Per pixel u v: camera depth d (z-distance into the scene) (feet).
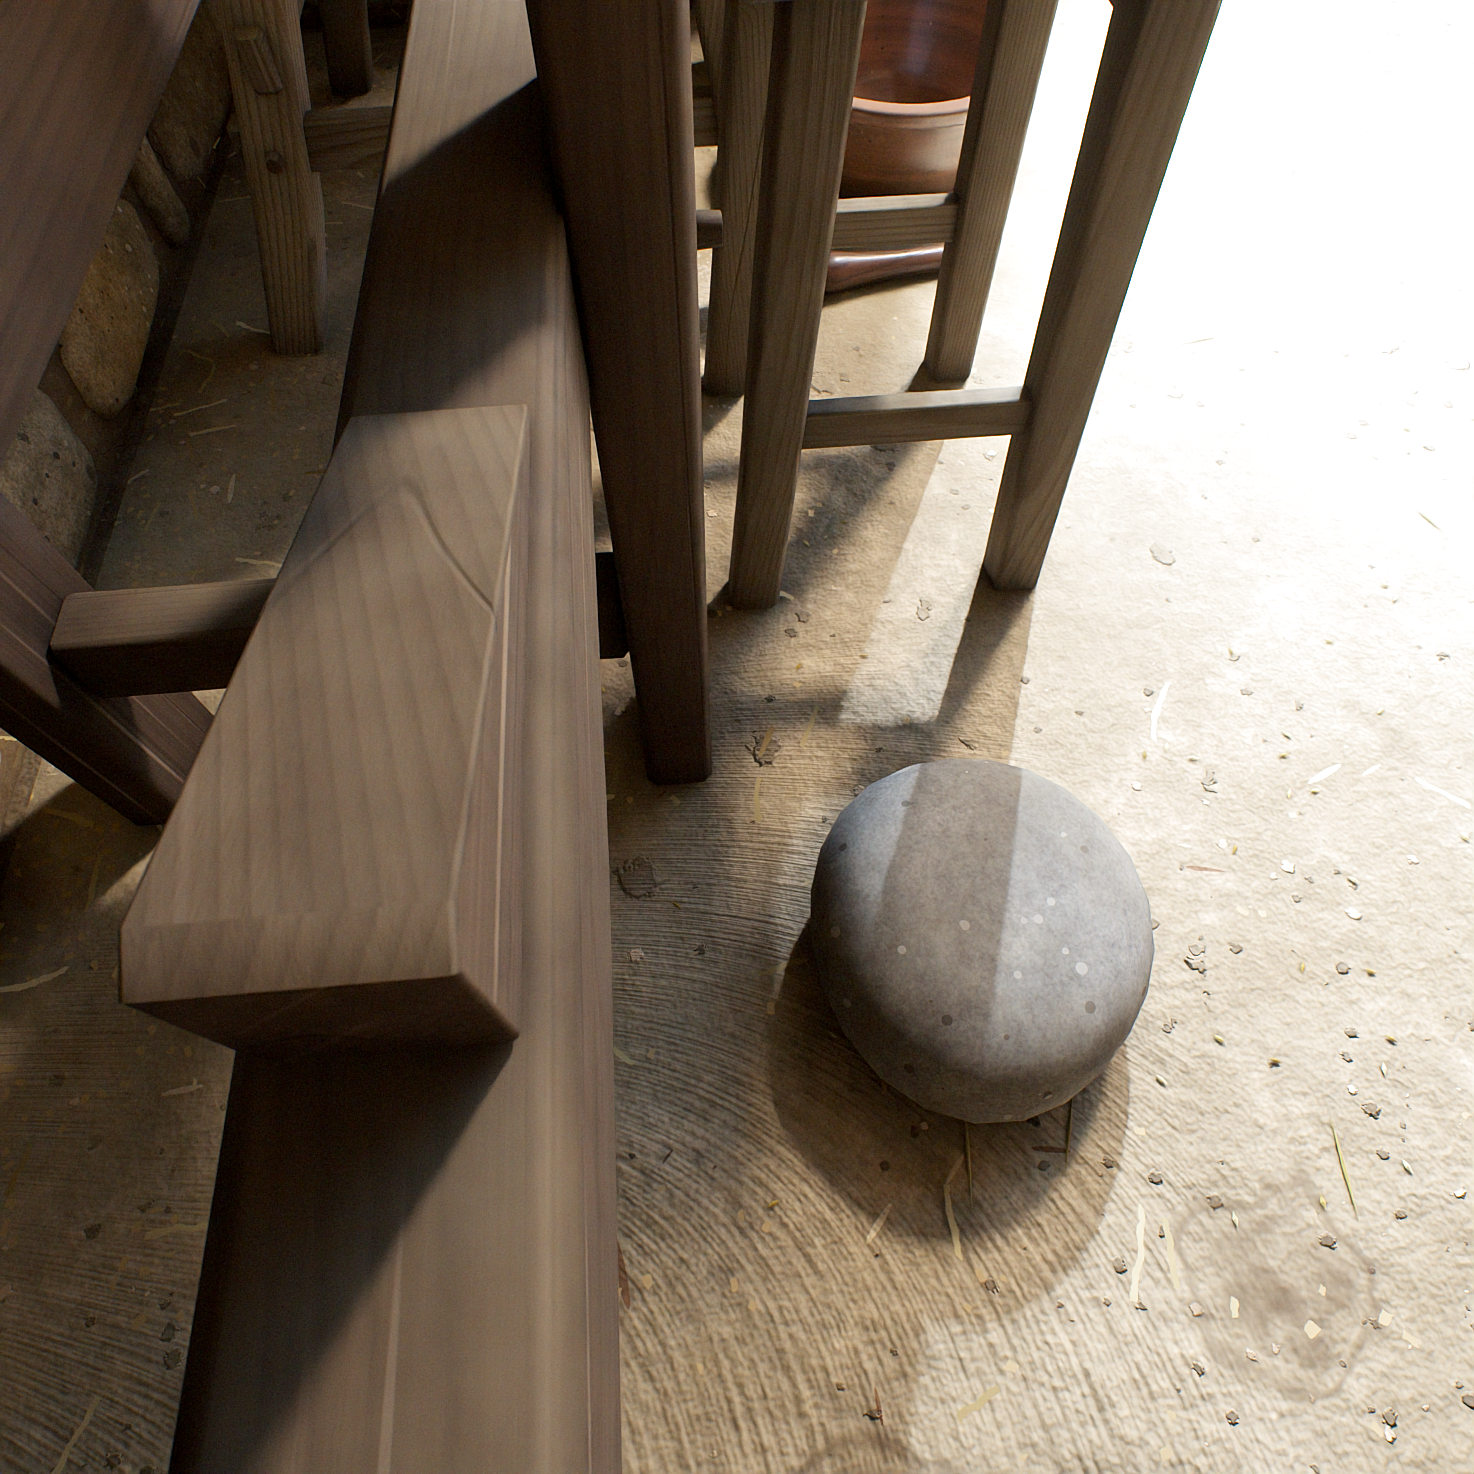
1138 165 1.625
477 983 0.470
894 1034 1.754
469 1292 0.508
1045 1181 1.842
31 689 1.730
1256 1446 1.634
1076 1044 1.712
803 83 1.476
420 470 0.745
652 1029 1.998
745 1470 1.627
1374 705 2.365
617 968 2.064
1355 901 2.113
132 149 0.709
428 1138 0.546
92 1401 1.691
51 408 2.506
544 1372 0.496
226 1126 0.573
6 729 1.827
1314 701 2.373
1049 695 2.393
